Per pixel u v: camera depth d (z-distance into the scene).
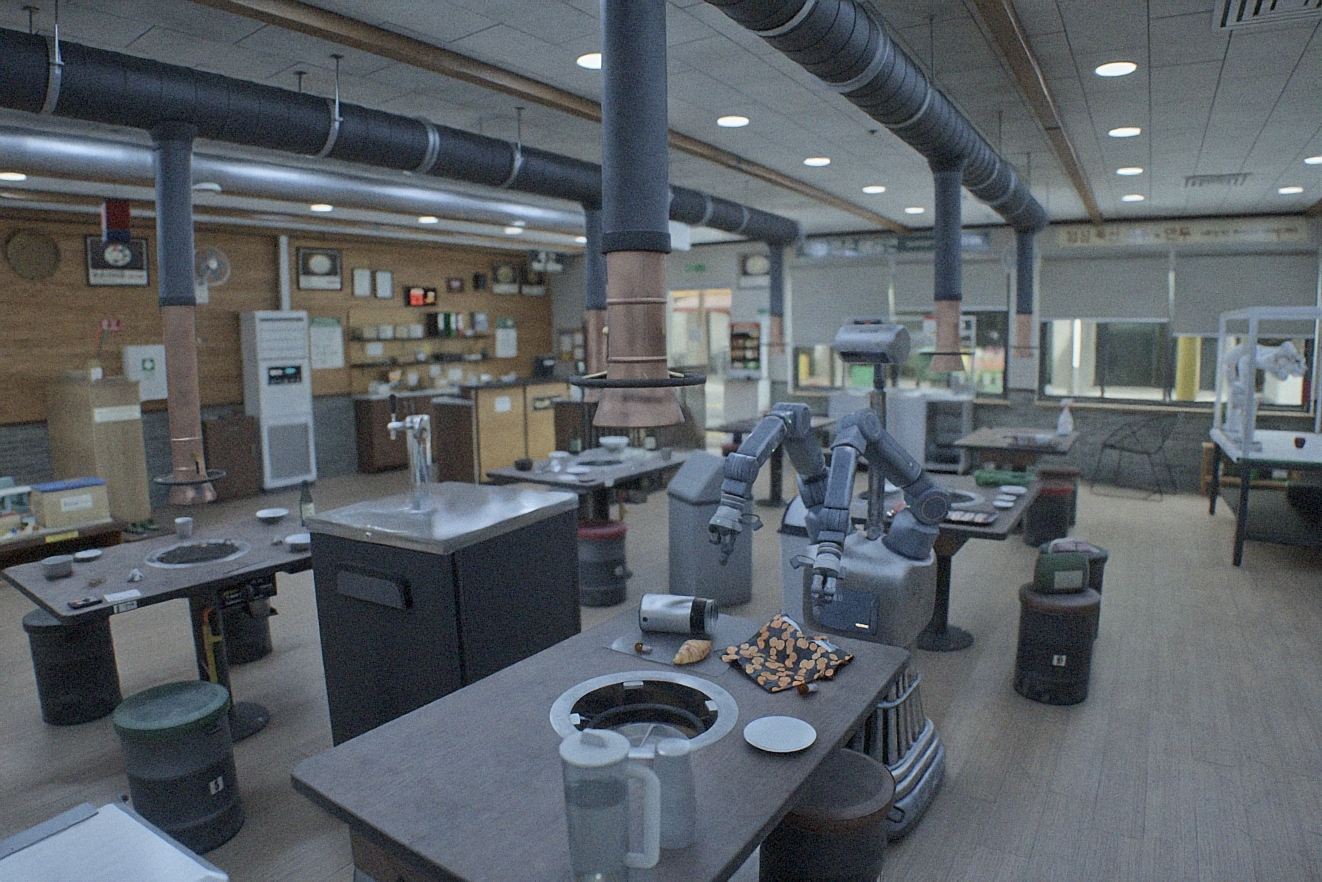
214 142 4.097
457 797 1.263
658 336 1.464
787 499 7.013
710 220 5.581
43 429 5.990
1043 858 2.026
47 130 3.578
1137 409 7.196
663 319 1.474
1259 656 3.240
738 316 9.711
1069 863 1.993
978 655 3.485
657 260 1.446
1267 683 2.971
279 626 3.931
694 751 1.423
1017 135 4.284
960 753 2.636
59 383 5.678
